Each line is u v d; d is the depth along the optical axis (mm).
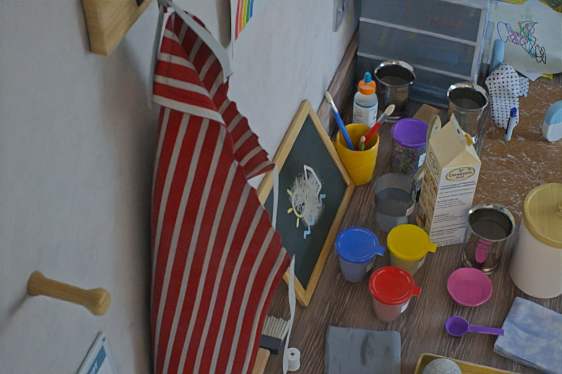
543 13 2022
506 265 1467
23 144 630
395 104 1702
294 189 1420
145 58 813
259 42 1164
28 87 617
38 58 620
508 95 1775
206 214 859
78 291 674
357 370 1315
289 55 1335
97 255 812
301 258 1414
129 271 902
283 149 1397
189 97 751
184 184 828
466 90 1671
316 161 1494
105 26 676
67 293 675
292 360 1298
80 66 689
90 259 798
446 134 1369
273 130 1351
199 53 795
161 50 733
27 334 702
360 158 1550
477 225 1459
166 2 728
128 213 864
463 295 1418
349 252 1406
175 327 945
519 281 1421
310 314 1402
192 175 824
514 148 1680
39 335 725
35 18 601
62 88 669
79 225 759
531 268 1373
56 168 691
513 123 1661
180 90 748
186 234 866
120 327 912
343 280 1451
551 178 1618
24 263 672
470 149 1356
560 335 1349
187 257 885
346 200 1565
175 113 783
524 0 2065
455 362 1297
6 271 646
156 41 728
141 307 962
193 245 877
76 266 771
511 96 1774
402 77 1731
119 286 884
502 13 2018
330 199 1522
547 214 1335
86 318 818
